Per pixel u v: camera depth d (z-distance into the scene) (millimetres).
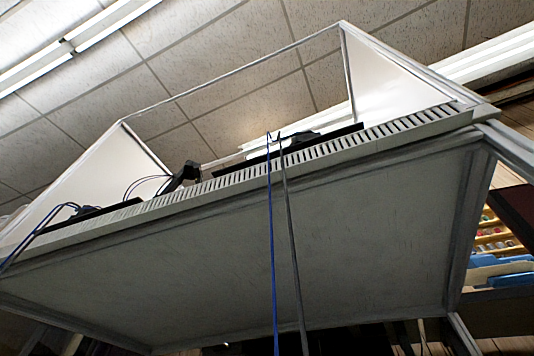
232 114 2338
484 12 1849
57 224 711
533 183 345
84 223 625
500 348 1263
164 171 1772
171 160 2709
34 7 1807
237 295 884
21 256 655
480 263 1185
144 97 2226
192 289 845
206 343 1142
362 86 1156
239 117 2360
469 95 463
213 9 1793
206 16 1821
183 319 1023
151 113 2330
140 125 2416
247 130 2458
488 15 1862
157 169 1708
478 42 1977
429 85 553
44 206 1008
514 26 1915
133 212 573
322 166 466
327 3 1777
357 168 449
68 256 629
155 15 1820
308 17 1830
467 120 405
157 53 1983
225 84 2145
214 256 708
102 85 2156
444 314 904
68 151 2620
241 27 1864
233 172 529
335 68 2070
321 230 628
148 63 2035
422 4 1803
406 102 739
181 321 1036
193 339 1180
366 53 965
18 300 833
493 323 1143
